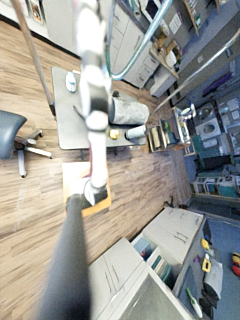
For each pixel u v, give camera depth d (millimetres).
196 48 2805
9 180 870
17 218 856
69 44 1321
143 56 1708
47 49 1293
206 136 4049
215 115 3729
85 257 93
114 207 1452
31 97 1085
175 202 2565
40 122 1092
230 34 2219
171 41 2062
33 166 986
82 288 68
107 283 835
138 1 1392
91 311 68
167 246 1179
